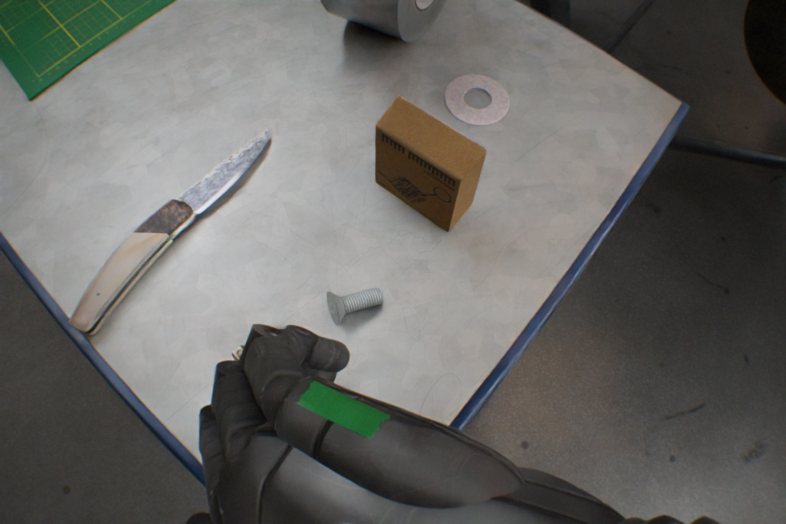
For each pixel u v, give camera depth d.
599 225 0.415
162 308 0.385
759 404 0.964
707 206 1.145
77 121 0.454
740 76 1.316
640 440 0.943
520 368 1.000
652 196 1.152
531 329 0.385
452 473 0.102
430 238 0.408
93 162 0.436
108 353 0.370
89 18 0.507
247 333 0.378
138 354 0.370
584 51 0.489
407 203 0.418
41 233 0.409
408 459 0.104
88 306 0.368
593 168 0.435
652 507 0.893
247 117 0.453
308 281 0.394
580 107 0.461
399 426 0.110
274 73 0.473
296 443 0.114
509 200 0.422
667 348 1.014
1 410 0.949
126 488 0.902
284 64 0.477
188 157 0.437
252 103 0.459
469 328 0.381
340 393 0.117
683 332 1.027
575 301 1.053
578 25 1.365
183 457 0.347
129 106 0.460
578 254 0.404
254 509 0.114
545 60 0.482
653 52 1.335
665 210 1.138
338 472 0.110
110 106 0.460
